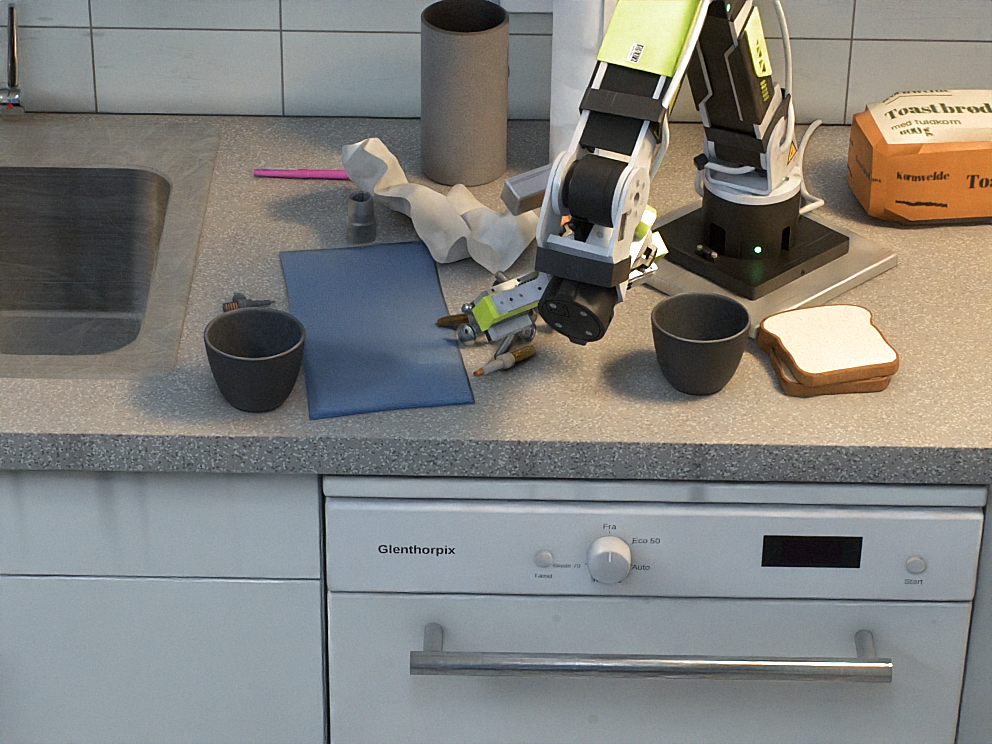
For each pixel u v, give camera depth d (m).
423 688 2.686
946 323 2.714
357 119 3.058
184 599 2.678
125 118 3.053
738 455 2.540
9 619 2.692
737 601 2.631
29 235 2.996
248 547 2.646
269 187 2.926
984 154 2.827
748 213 2.725
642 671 2.597
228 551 2.649
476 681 2.681
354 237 2.826
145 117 3.056
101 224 2.989
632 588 2.618
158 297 2.731
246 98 3.052
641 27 2.406
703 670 2.596
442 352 2.653
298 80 3.040
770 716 2.700
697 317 2.628
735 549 2.594
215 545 2.646
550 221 2.397
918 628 2.644
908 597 2.621
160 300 2.726
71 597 2.678
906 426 2.561
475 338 2.655
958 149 2.822
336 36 3.013
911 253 2.827
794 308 2.708
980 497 2.569
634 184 2.366
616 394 2.600
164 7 2.997
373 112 3.059
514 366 2.638
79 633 2.700
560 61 2.872
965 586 2.614
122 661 2.717
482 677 2.678
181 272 2.769
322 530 2.660
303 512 2.625
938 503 2.573
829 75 3.031
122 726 2.759
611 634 2.651
